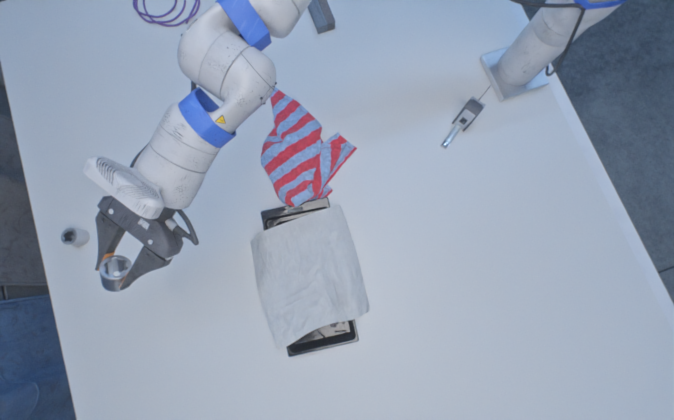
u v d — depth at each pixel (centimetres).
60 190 75.5
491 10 83.2
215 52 33.0
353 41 81.7
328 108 78.8
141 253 40.5
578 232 74.1
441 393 68.6
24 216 92.6
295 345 69.4
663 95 158.0
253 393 68.5
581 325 70.8
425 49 81.4
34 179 75.9
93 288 71.9
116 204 39.3
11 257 86.2
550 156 77.0
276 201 75.1
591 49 161.9
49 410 79.3
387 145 77.4
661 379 69.1
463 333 70.5
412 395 68.5
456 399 68.4
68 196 75.3
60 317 70.9
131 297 71.6
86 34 82.0
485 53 81.3
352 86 79.8
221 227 74.2
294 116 76.1
